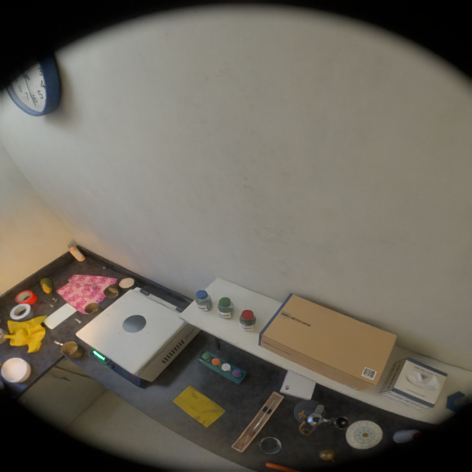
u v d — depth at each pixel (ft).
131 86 1.519
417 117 0.958
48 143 2.652
